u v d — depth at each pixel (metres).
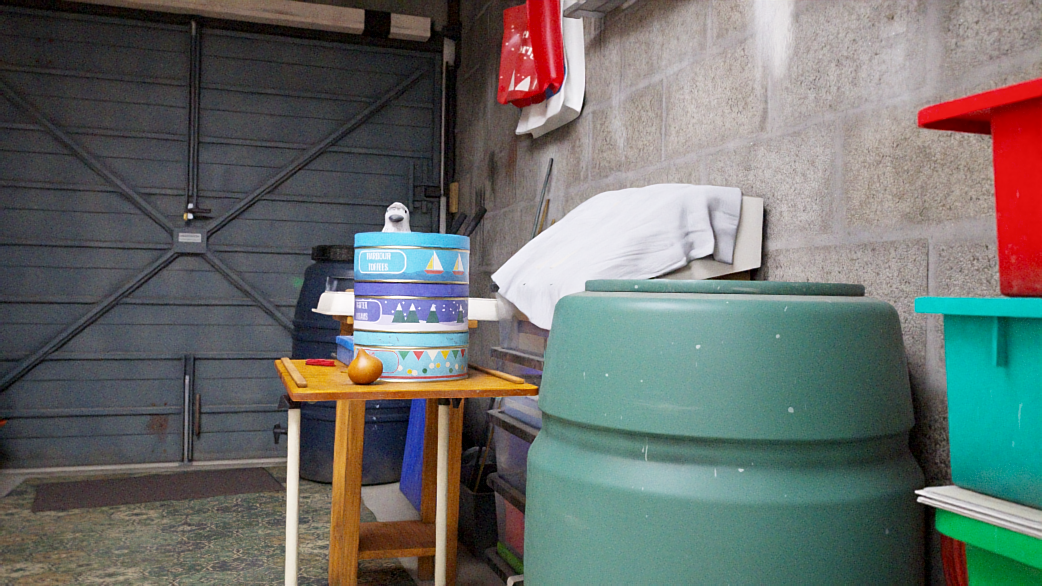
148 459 3.796
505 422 1.946
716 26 1.914
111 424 3.746
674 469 1.056
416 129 4.169
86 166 3.706
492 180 3.550
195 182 3.795
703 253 1.632
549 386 1.230
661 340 1.078
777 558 1.015
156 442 3.806
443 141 4.176
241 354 3.901
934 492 0.729
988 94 0.681
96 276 3.722
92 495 3.184
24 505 3.040
